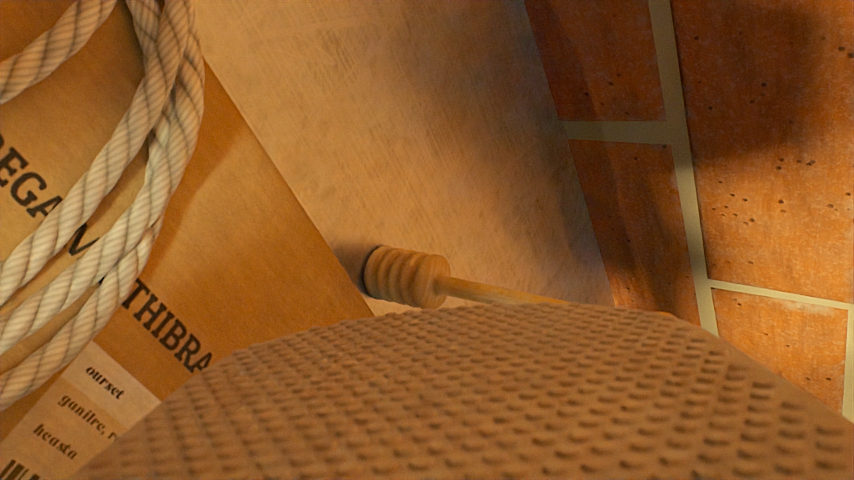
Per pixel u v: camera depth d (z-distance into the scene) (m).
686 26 0.289
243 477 0.081
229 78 0.197
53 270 0.160
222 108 0.191
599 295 0.443
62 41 0.145
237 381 0.123
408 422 0.094
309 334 0.154
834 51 0.267
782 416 0.083
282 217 0.214
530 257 0.359
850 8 0.252
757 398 0.091
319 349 0.143
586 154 0.377
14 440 0.158
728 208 0.352
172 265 0.185
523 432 0.088
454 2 0.278
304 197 0.226
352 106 0.239
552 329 0.140
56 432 0.165
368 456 0.084
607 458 0.078
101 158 0.159
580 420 0.089
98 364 0.172
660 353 0.114
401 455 0.084
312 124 0.225
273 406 0.109
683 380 0.100
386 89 0.252
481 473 0.076
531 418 0.092
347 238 0.246
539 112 0.346
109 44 0.163
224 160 0.194
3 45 0.145
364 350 0.138
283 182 0.212
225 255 0.198
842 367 0.403
